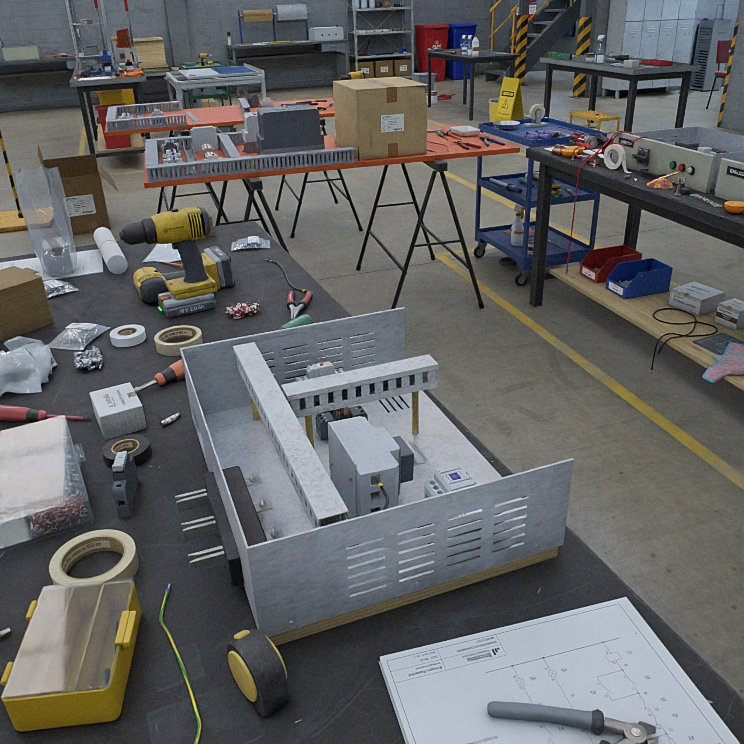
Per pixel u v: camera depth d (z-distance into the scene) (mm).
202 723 705
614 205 5385
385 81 3380
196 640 798
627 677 727
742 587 1960
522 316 3627
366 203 5665
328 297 1686
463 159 7005
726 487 2351
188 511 1001
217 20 11977
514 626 792
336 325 1206
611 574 866
